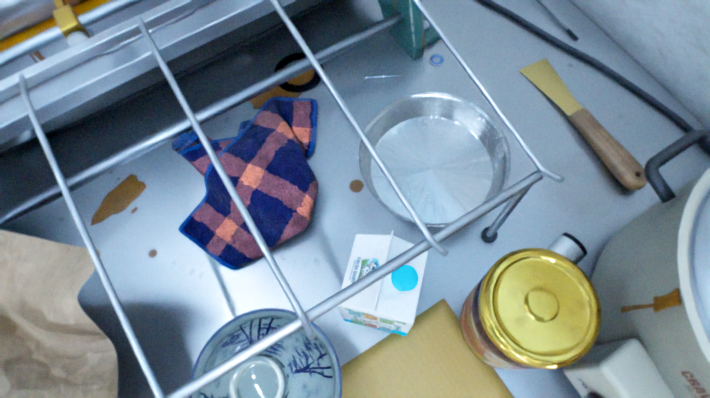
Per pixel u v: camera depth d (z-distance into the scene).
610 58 0.519
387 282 0.326
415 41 0.500
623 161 0.445
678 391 0.285
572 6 0.552
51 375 0.288
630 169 0.441
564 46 0.521
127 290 0.431
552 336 0.296
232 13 0.437
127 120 0.508
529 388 0.384
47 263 0.312
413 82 0.514
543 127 0.485
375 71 0.522
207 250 0.438
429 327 0.407
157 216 0.460
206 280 0.432
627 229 0.381
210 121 0.503
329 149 0.484
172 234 0.452
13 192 0.477
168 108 0.513
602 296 0.367
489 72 0.516
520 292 0.308
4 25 0.376
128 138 0.499
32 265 0.313
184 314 0.420
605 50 0.524
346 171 0.473
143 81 0.530
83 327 0.303
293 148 0.447
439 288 0.421
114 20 0.403
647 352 0.304
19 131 0.410
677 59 0.475
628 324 0.324
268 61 0.534
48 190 0.418
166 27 0.433
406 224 0.447
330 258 0.436
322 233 0.447
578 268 0.314
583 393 0.349
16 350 0.291
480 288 0.316
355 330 0.409
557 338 0.295
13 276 0.310
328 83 0.326
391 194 0.447
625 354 0.303
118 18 0.403
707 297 0.260
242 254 0.426
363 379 0.392
